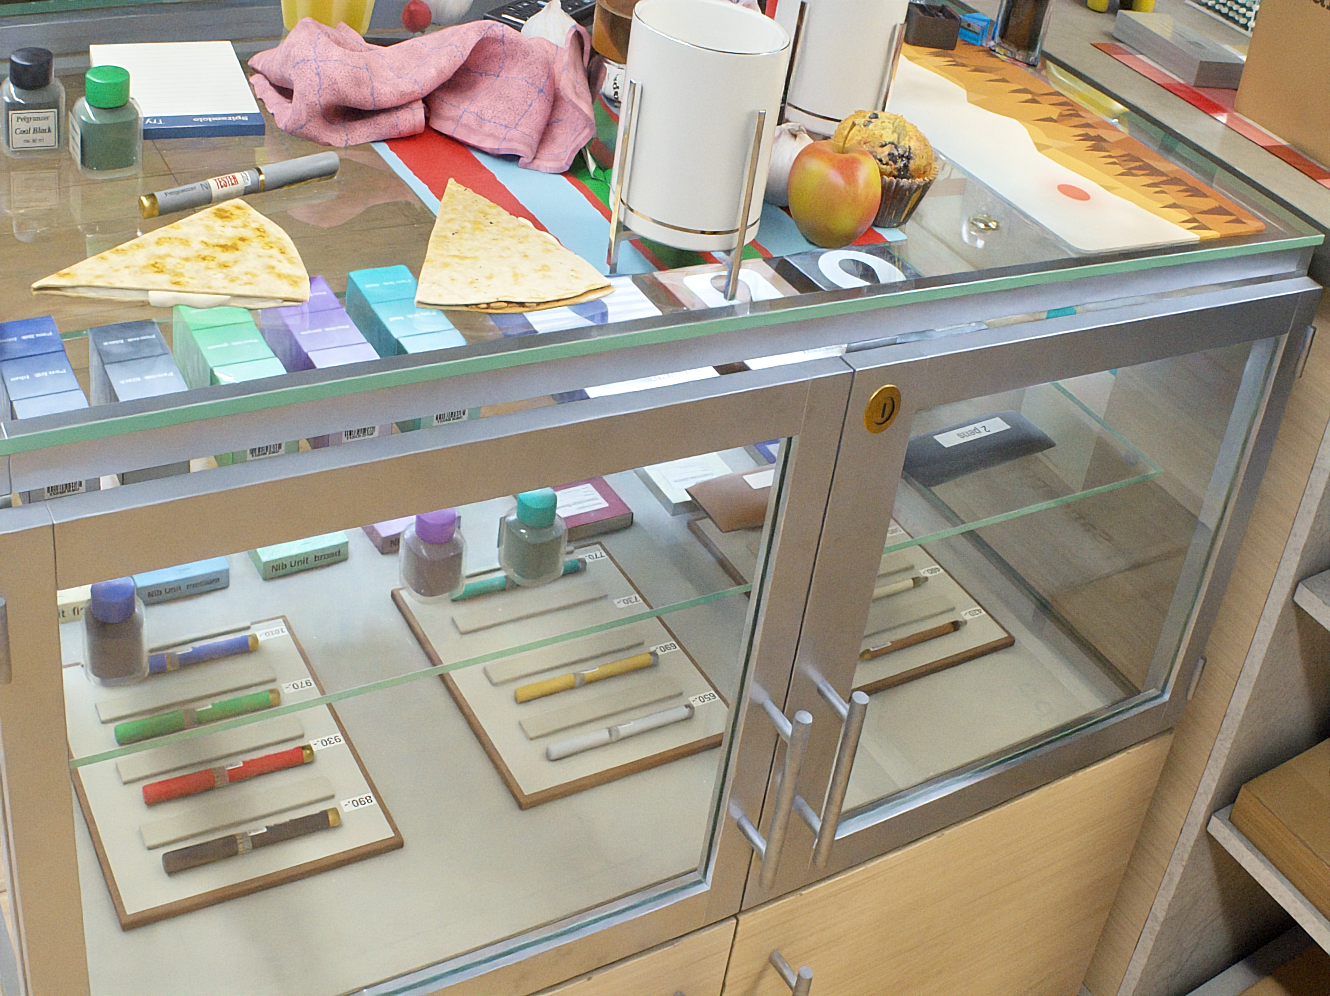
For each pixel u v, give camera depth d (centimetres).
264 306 79.8
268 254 83.2
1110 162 122.3
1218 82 147.8
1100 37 154.9
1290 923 177.0
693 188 85.8
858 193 94.6
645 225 87.6
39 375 105.1
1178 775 148.7
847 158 94.9
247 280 80.5
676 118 84.3
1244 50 163.9
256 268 81.7
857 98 105.9
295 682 123.8
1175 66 148.3
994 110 127.1
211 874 106.3
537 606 136.6
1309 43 134.7
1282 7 136.6
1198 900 155.7
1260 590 137.3
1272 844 141.6
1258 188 127.5
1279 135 139.2
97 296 77.8
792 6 104.8
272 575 135.1
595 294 86.6
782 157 99.5
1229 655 141.4
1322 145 135.2
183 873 105.9
